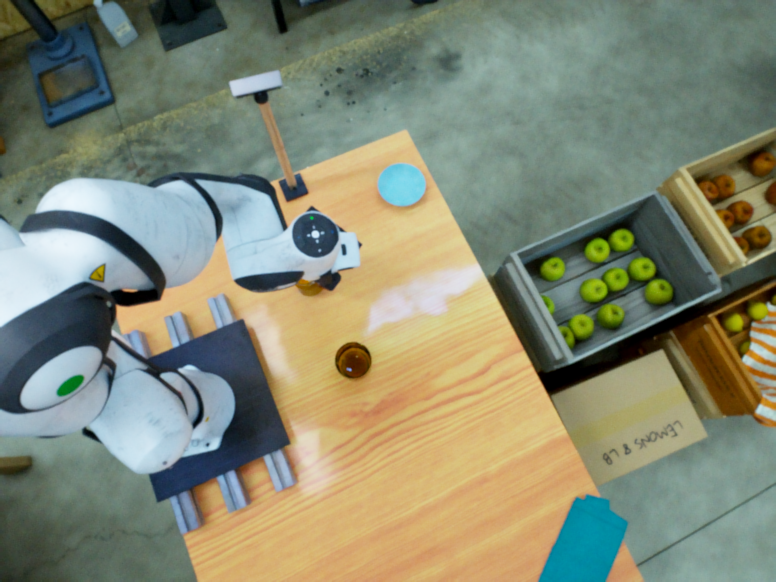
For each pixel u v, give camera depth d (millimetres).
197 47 2270
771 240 1312
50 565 1647
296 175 1198
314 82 2205
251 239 713
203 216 538
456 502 995
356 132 2128
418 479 1009
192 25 2296
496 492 1000
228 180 662
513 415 1044
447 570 959
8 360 336
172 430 643
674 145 2101
